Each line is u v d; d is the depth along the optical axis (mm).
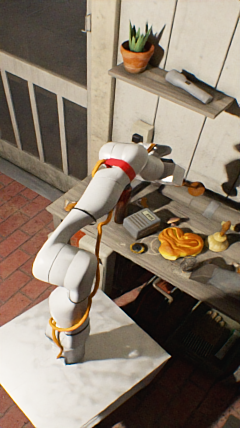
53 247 765
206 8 1081
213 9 1071
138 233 1417
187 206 1498
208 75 1233
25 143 2460
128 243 1458
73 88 1793
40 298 2138
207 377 1921
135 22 1246
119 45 1349
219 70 1198
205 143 1447
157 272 1389
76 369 1321
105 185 841
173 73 1230
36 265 754
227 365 1804
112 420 1782
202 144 1459
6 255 2292
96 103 1598
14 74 1976
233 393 1879
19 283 2187
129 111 1557
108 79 1462
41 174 2600
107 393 1278
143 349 1374
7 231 2396
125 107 1554
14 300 2124
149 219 1436
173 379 1908
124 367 1333
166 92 1234
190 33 1164
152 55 1301
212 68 1207
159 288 1848
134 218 1435
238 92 1215
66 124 2058
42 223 2445
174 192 1502
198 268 1367
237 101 1240
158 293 1946
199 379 1913
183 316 2112
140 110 1518
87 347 1369
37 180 2652
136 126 1537
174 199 1517
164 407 1827
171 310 2129
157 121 1508
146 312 2116
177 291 2035
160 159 1109
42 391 1272
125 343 1384
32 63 1859
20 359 1332
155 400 1845
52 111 2047
